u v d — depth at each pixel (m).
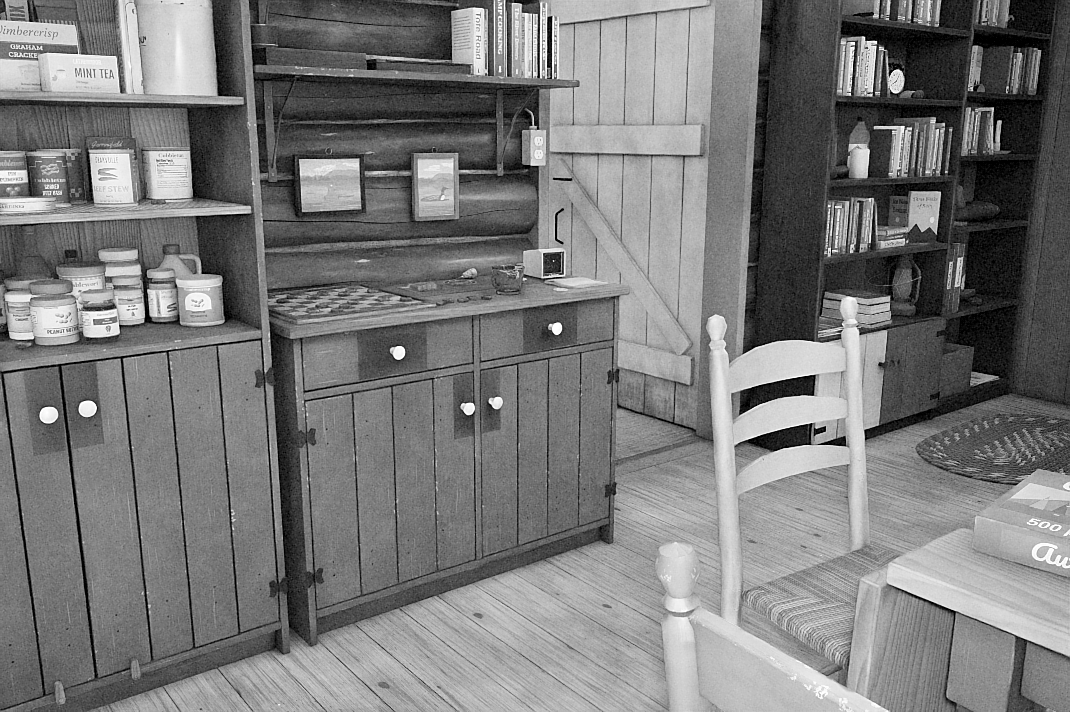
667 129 3.875
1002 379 4.598
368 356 2.274
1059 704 1.014
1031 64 4.248
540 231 3.029
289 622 2.419
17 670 1.919
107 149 2.134
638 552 2.863
